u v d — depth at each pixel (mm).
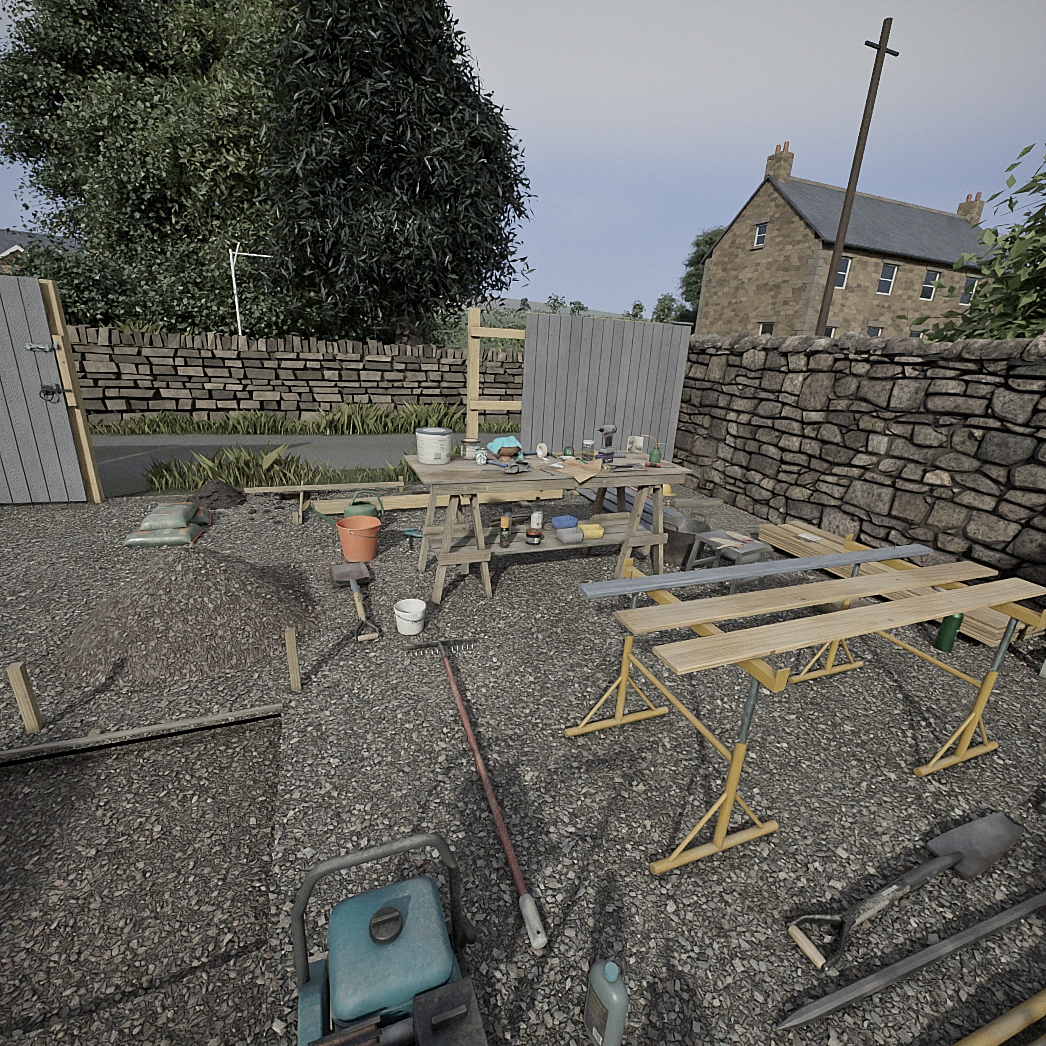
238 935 1473
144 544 3825
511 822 1787
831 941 1468
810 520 4893
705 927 1495
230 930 1487
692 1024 1274
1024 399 3274
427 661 2660
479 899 1535
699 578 1969
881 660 2900
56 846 1683
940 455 3792
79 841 1698
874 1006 1327
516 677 2565
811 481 4781
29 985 1344
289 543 4033
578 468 3371
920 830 1845
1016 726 2416
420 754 2057
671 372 6181
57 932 1459
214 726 2181
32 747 1962
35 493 4452
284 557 3773
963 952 1463
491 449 3455
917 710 2493
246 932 1479
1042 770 2156
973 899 1610
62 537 3896
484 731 2204
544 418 5793
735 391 5574
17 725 2083
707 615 1706
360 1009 878
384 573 3621
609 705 2399
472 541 3474
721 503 5678
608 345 5781
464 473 3102
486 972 1358
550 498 5441
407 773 1969
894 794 1989
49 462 4416
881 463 4180
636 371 6011
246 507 4778
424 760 2036
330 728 2167
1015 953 1465
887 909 1570
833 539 4235
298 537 4164
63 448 4419
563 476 3180
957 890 1637
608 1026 1165
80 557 3586
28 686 2001
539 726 2253
